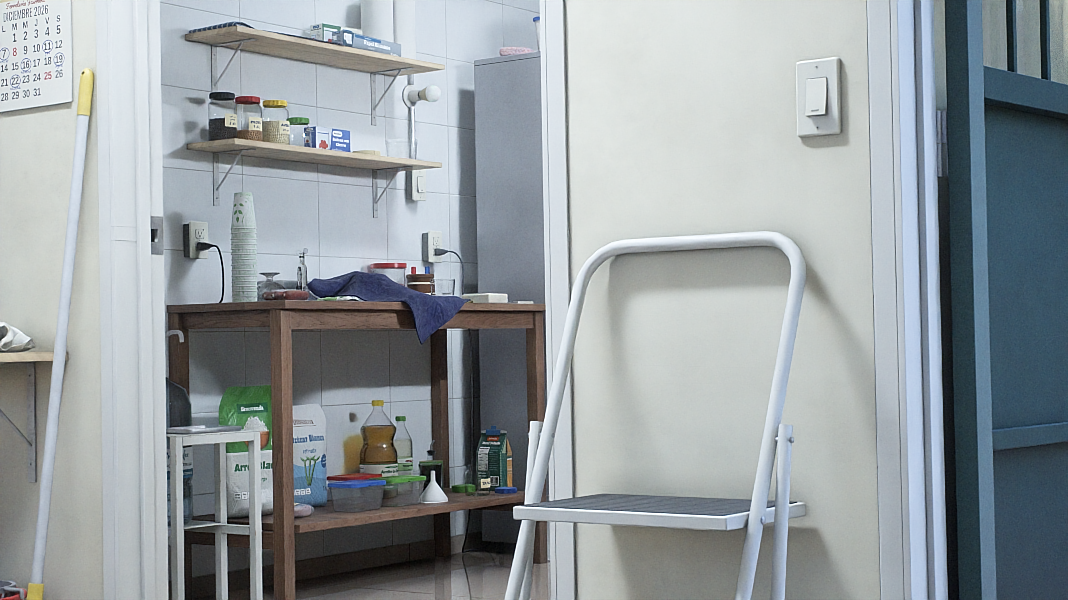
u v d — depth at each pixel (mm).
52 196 3693
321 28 5818
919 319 2594
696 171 2767
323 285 5582
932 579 2586
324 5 5952
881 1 2577
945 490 2782
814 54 2647
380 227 6152
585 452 2889
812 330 2646
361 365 6052
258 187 5673
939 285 2657
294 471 5551
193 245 5378
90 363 3618
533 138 6274
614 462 2855
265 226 5693
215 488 5074
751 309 2707
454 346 6469
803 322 2655
